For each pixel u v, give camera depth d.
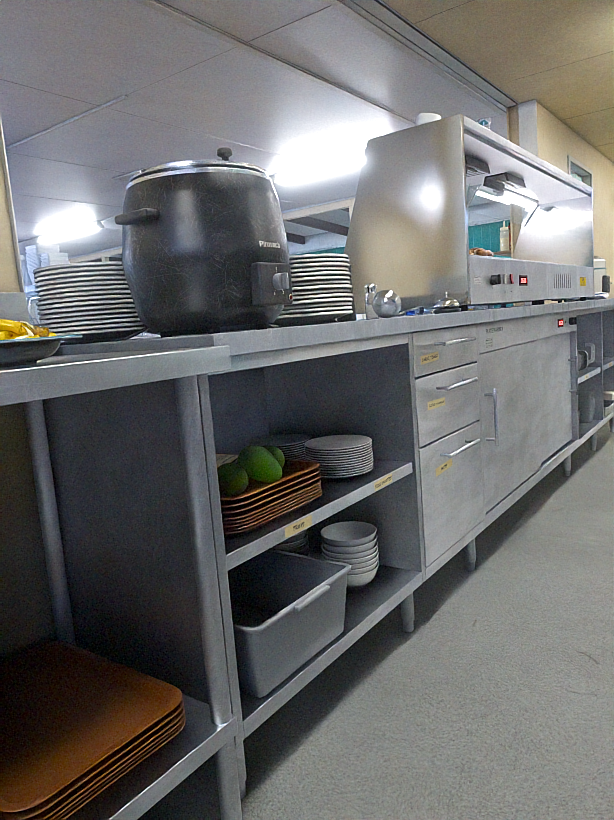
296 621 1.315
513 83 4.021
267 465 1.291
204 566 1.073
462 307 2.254
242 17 2.878
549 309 2.707
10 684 1.208
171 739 1.083
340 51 3.327
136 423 1.188
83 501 1.332
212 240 1.135
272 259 1.208
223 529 1.212
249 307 1.195
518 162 2.689
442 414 1.891
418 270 2.272
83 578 1.379
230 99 3.894
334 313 1.489
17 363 0.861
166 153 4.947
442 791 1.227
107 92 3.624
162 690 1.121
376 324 1.497
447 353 1.914
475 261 2.223
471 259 2.192
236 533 1.229
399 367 1.736
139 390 1.168
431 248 2.230
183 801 1.256
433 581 2.186
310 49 3.273
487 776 1.256
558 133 4.889
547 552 2.358
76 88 3.531
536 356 2.696
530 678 1.573
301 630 1.334
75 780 0.920
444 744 1.359
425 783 1.251
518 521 2.721
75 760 0.974
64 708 1.115
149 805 0.974
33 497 1.401
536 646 1.718
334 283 1.502
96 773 0.951
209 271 1.146
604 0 2.998
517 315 2.355
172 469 1.148
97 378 0.827
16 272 1.361
